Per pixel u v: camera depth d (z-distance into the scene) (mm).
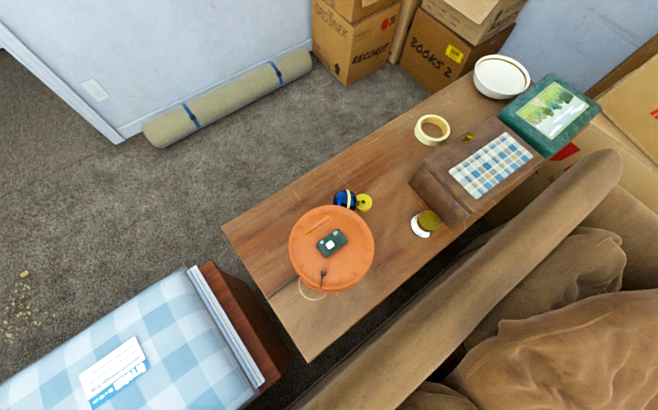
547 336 448
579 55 1466
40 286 1299
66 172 1545
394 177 718
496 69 861
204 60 1574
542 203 650
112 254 1373
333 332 566
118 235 1408
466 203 568
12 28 1026
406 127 785
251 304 1042
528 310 581
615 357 466
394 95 1855
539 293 606
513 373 432
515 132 708
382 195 696
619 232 742
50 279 1310
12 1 977
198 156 1617
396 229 661
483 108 824
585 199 647
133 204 1477
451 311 520
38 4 1020
